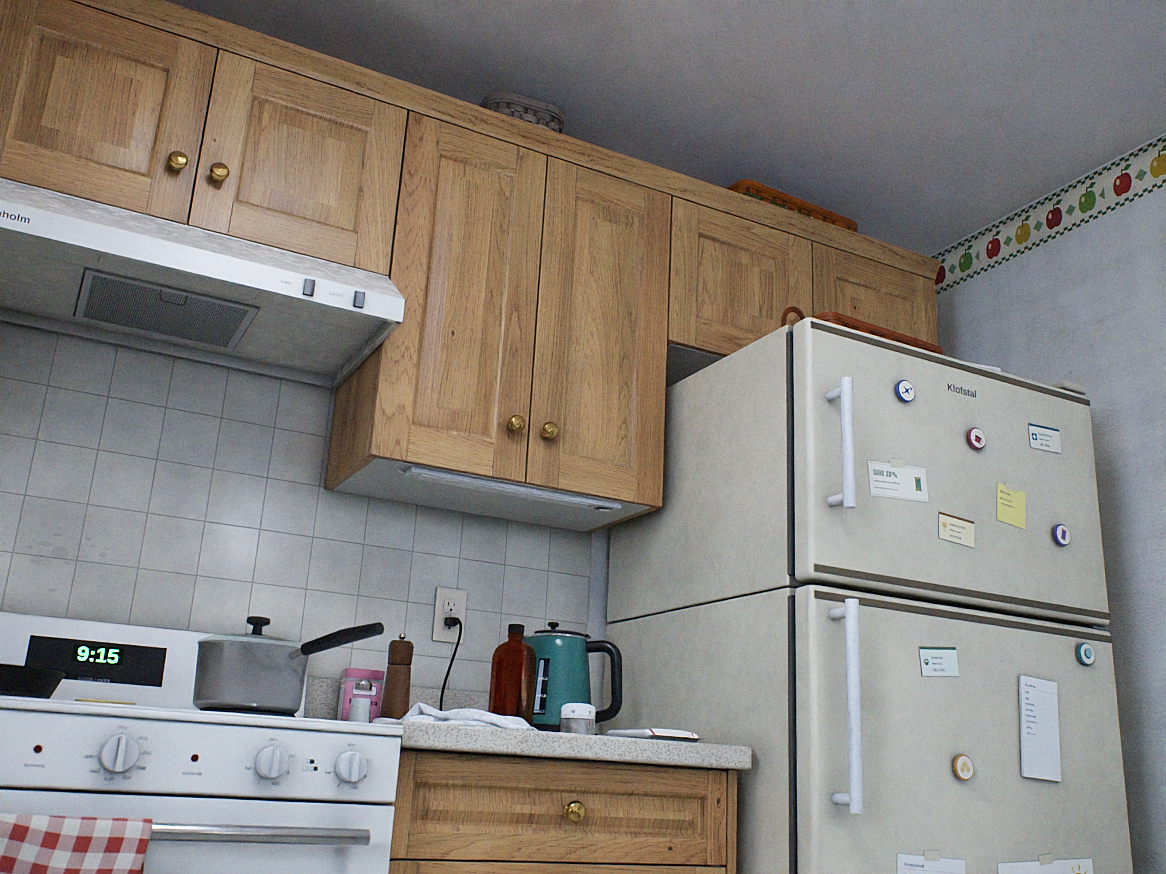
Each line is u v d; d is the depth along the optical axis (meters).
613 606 2.511
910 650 1.974
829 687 1.871
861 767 1.786
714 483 2.235
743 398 2.199
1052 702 2.095
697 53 2.420
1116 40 2.310
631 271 2.463
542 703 2.191
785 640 1.941
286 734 1.539
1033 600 2.148
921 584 2.024
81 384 2.161
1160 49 2.330
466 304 2.242
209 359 2.276
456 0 2.295
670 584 2.313
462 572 2.432
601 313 2.391
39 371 2.131
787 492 2.014
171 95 2.059
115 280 1.961
